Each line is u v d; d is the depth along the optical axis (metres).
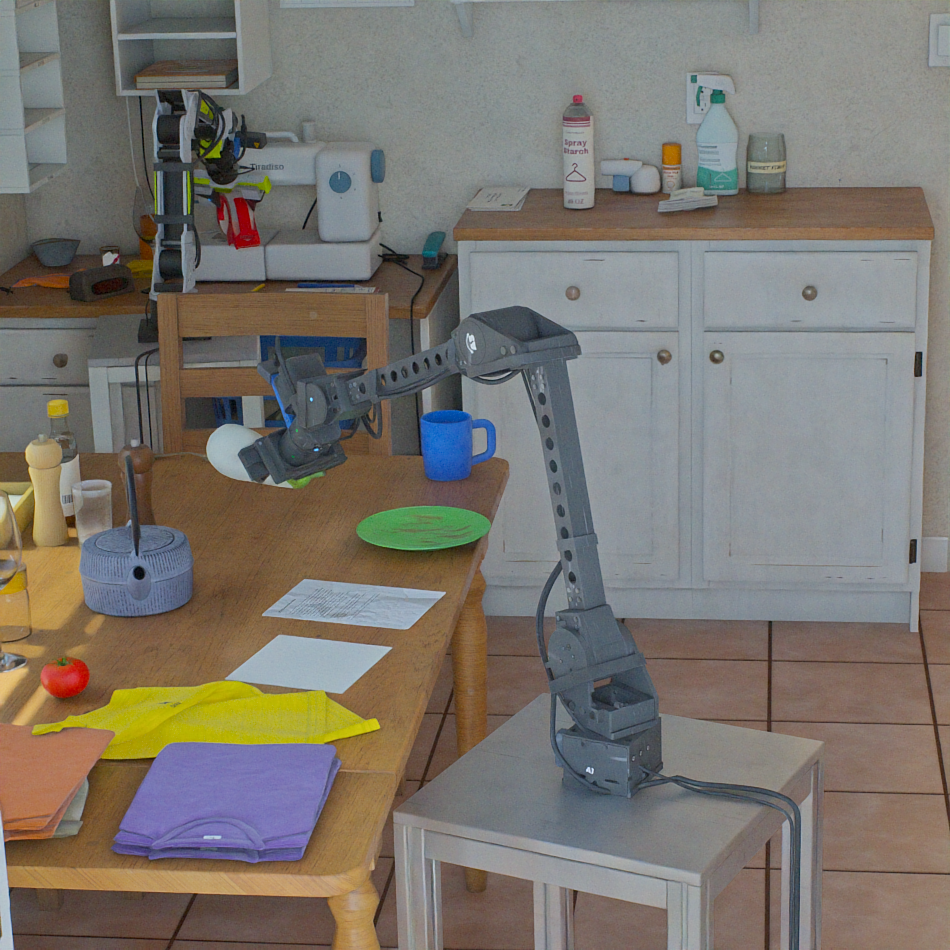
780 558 5.090
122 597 3.203
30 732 2.750
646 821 2.737
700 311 4.965
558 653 2.832
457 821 2.750
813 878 2.963
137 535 3.167
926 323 4.916
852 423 4.987
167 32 5.060
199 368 4.226
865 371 4.950
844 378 4.960
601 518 5.116
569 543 2.811
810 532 5.069
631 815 2.753
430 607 3.220
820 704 4.775
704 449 5.038
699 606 5.240
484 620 3.898
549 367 2.789
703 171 5.189
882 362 4.940
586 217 5.011
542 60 5.264
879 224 4.859
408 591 3.281
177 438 4.239
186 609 3.238
